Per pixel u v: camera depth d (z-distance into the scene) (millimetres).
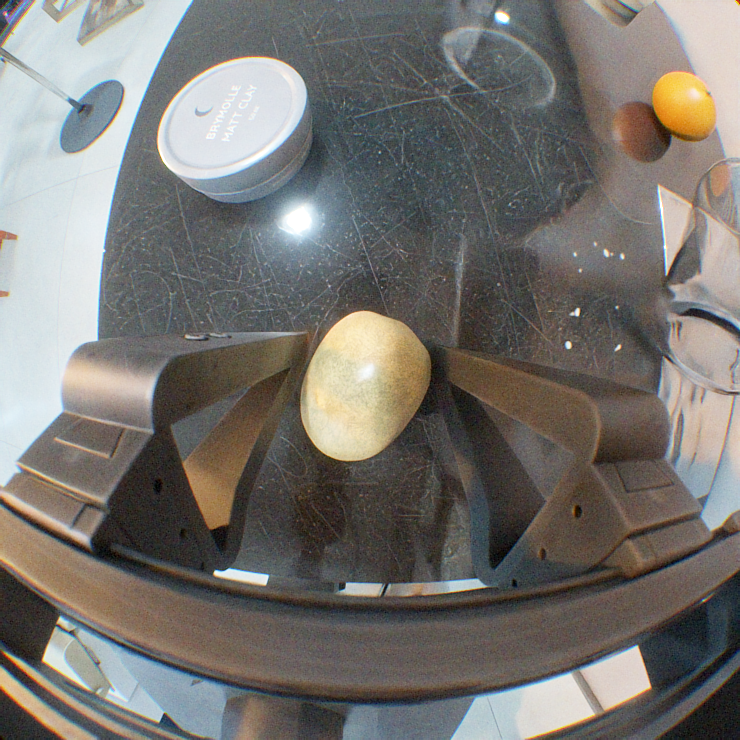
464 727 451
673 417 148
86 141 729
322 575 149
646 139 121
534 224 128
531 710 288
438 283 130
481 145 122
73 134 703
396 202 125
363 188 123
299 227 124
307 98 89
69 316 857
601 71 113
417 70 114
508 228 128
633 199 128
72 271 833
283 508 142
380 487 142
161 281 124
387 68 113
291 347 93
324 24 106
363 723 217
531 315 134
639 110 118
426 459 141
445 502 145
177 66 104
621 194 127
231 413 79
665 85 88
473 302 132
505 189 125
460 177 124
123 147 776
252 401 83
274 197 122
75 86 670
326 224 125
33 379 876
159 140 86
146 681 213
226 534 60
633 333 138
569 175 125
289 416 135
